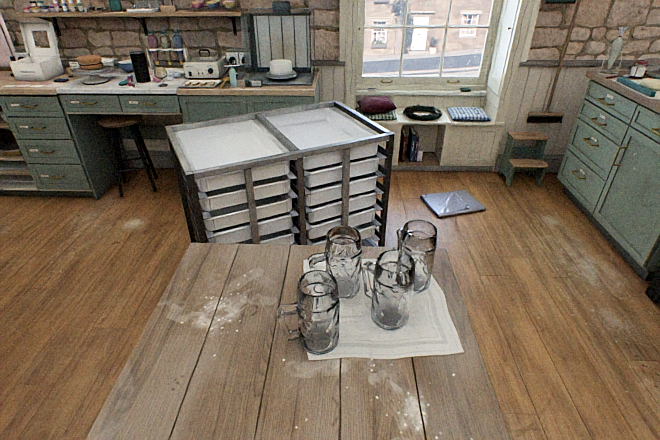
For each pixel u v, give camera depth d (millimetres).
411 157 3677
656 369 1931
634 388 1848
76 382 1902
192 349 1063
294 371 1004
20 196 3392
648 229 2341
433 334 1096
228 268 1337
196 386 971
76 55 3372
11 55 3244
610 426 1701
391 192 3388
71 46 3342
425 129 3774
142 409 923
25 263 2647
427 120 3455
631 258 2564
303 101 2791
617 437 1662
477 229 2923
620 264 2580
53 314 2266
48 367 1973
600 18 3054
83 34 3286
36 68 2958
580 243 2770
